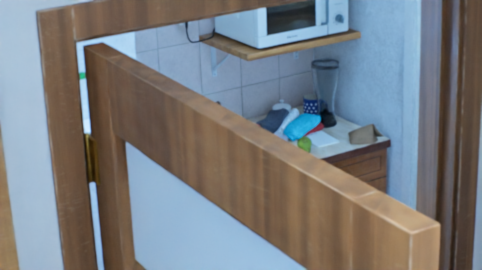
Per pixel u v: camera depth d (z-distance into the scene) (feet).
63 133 5.585
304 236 3.841
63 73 5.483
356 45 14.851
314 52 15.804
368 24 14.501
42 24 5.337
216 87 15.000
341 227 3.600
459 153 7.344
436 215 7.639
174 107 4.626
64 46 5.441
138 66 5.089
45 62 5.408
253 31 13.663
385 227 3.359
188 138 4.563
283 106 15.194
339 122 15.195
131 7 5.591
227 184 4.318
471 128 7.322
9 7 5.251
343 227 3.588
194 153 4.541
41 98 5.498
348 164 14.274
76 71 5.523
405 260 3.297
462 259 7.681
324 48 15.553
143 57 14.203
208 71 14.846
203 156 4.466
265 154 3.974
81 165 5.702
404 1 13.717
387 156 14.796
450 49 7.146
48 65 5.422
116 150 5.413
